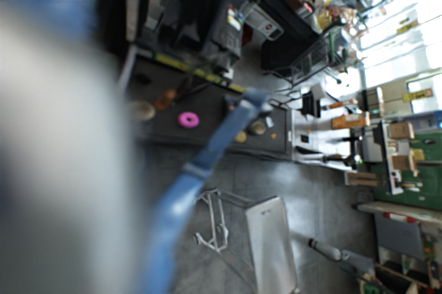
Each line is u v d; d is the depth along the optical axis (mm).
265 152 1049
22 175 64
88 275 76
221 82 893
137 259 105
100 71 108
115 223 92
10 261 58
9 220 60
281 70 2505
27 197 64
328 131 1623
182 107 772
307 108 1630
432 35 3851
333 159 1421
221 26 828
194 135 785
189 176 503
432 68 4118
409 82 4448
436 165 3735
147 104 624
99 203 85
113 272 86
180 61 779
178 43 801
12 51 69
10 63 68
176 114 750
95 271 78
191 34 772
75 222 75
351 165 1304
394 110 4539
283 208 987
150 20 927
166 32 751
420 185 3614
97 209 84
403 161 2695
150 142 649
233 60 922
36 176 67
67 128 79
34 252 63
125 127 120
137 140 143
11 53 69
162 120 710
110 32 682
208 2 508
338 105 1626
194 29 786
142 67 696
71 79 86
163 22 700
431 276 3194
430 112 3678
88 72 97
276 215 951
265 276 840
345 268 2895
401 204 3980
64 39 92
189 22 631
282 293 888
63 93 81
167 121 722
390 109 4616
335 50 2027
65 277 69
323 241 2784
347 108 1943
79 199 78
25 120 68
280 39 2230
